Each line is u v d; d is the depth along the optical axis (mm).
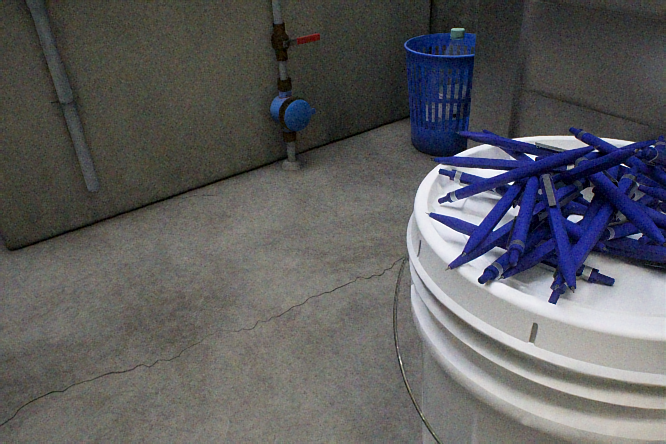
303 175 1474
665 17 525
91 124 1211
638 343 319
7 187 1161
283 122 1396
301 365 887
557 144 558
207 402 832
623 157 342
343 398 826
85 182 1254
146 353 928
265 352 916
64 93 1113
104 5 1132
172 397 844
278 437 773
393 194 1359
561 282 332
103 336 970
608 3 564
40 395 861
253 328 968
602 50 583
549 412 377
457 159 506
